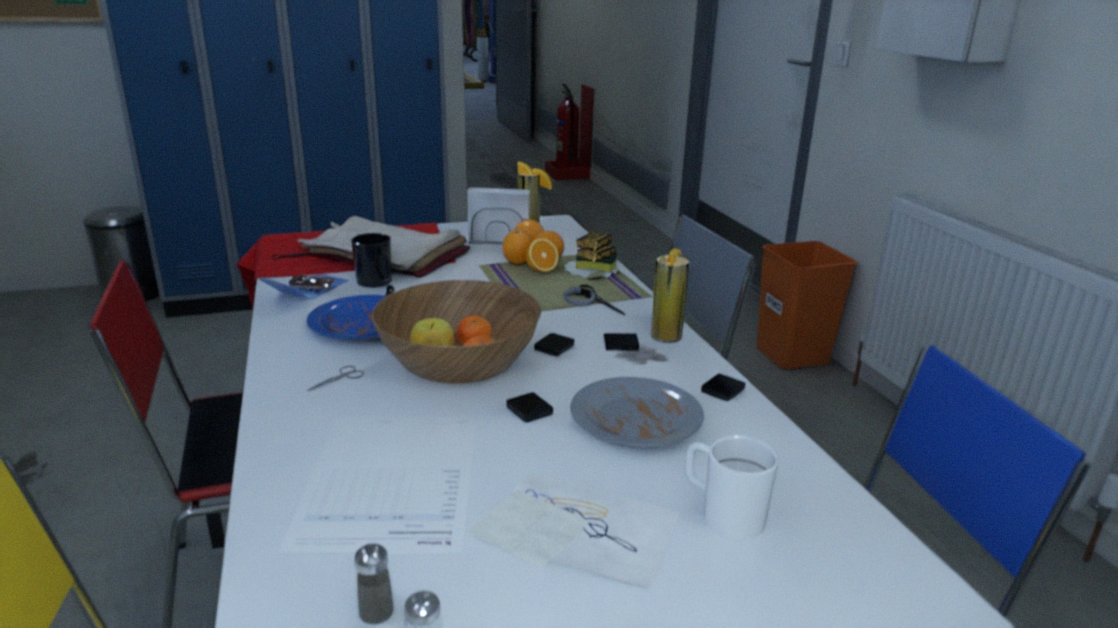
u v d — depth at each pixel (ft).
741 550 3.015
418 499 3.254
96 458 7.626
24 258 11.279
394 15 9.908
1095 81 6.302
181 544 6.466
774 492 3.357
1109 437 6.227
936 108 7.933
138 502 7.024
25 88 10.456
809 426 8.449
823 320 9.445
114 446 7.820
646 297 5.316
